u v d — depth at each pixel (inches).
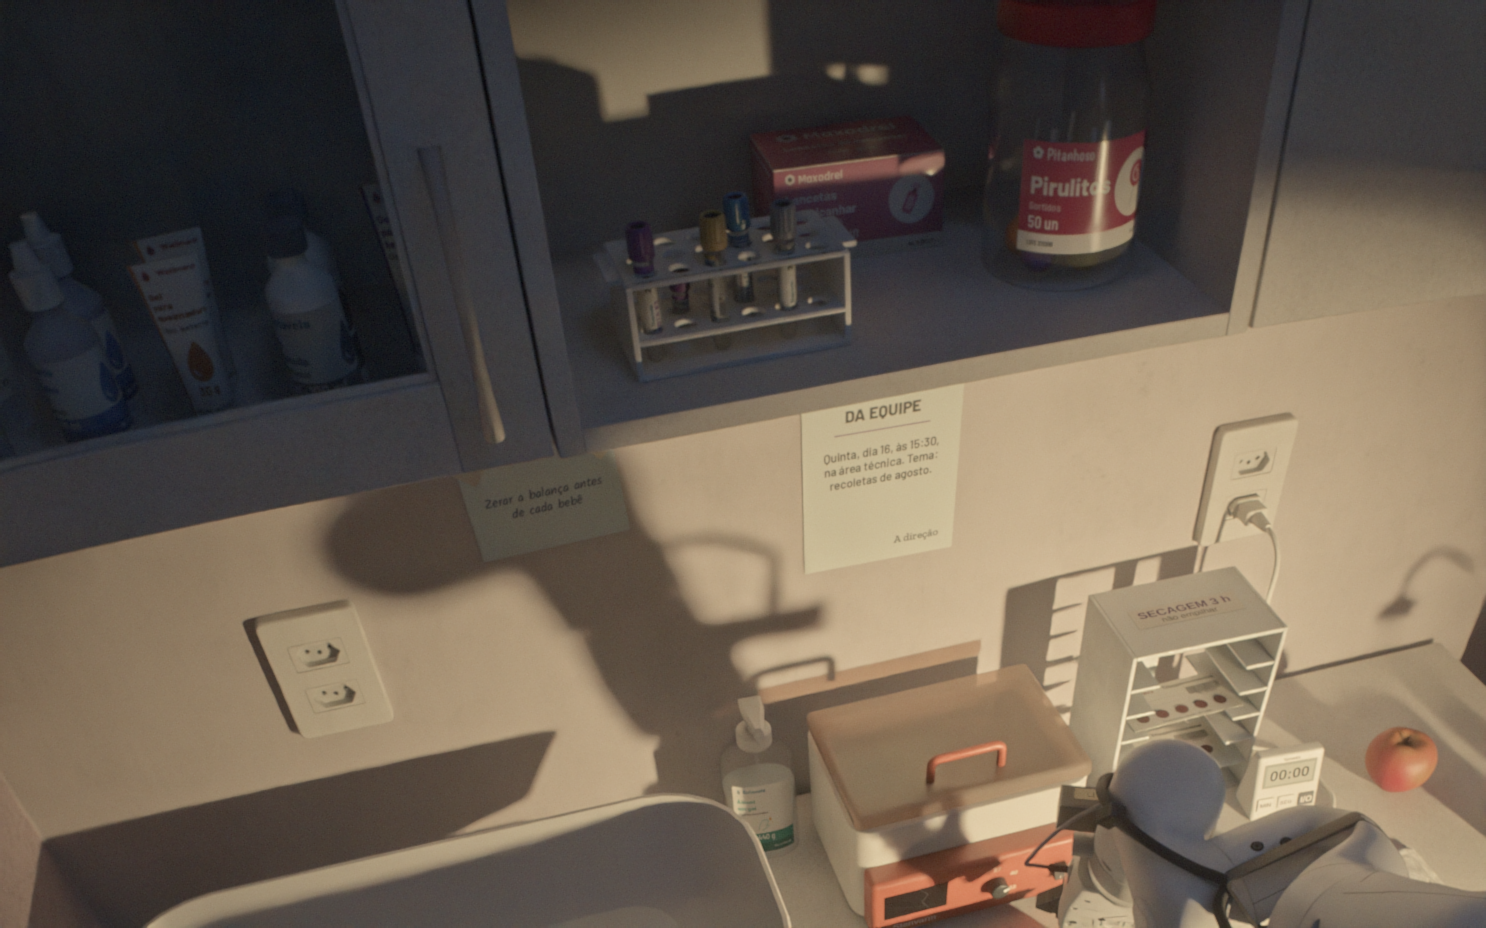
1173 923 32.29
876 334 32.78
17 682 42.13
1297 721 57.13
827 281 32.56
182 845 48.79
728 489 44.62
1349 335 47.31
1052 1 29.32
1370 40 28.63
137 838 47.97
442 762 49.44
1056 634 53.75
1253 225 31.24
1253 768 52.01
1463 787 53.94
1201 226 33.03
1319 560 55.07
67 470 27.43
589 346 33.03
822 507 46.14
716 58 34.70
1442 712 57.11
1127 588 50.65
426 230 26.18
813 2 34.32
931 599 50.54
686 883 47.27
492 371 28.65
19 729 43.37
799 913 50.90
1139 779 33.50
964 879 48.22
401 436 29.11
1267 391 48.11
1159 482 49.71
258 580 42.14
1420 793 53.82
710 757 53.08
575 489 42.97
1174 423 47.97
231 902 44.39
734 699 51.26
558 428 30.02
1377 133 30.31
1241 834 32.99
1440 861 51.24
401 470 29.67
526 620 46.03
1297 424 48.99
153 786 46.57
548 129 34.82
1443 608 59.47
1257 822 33.27
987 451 46.52
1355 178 31.03
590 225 36.98
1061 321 32.84
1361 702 57.78
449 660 46.32
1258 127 29.62
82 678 42.75
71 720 43.73
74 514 28.16
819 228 31.70
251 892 44.42
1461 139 31.00
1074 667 55.41
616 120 35.15
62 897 47.43
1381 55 28.94
